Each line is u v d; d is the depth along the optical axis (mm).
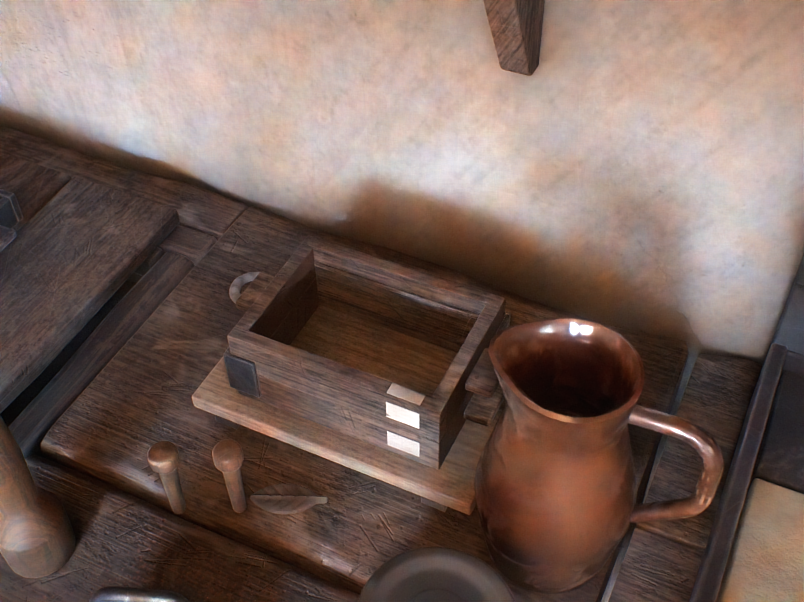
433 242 937
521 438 609
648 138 760
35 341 841
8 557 697
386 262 806
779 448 723
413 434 731
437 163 870
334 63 846
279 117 917
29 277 895
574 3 713
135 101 990
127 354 861
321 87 871
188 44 906
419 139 861
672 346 860
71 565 722
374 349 832
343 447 764
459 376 722
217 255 946
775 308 814
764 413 718
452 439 756
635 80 733
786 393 757
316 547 732
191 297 908
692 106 726
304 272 818
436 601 564
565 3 716
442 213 907
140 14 908
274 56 871
